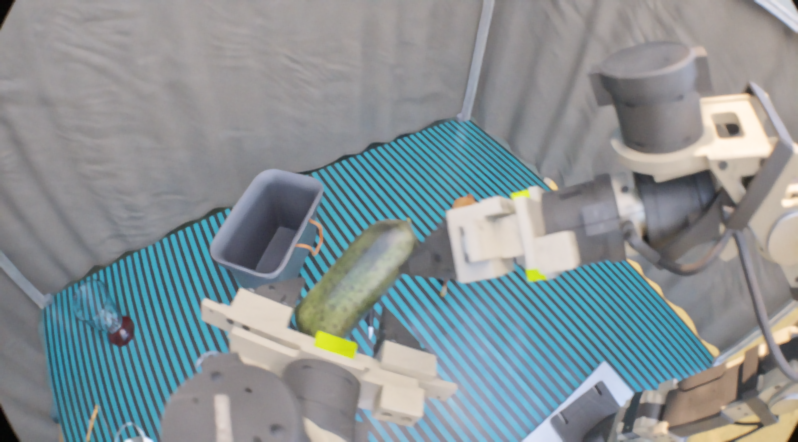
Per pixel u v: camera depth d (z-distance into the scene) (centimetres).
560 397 58.0
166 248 70.7
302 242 67.3
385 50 77.3
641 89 16.2
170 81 54.0
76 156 48.2
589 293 72.3
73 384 47.8
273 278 55.4
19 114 35.9
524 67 84.5
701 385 32.4
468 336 65.1
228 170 73.2
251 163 76.7
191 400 13.0
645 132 17.9
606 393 56.1
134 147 56.4
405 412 23.6
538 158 94.0
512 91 91.2
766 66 37.0
